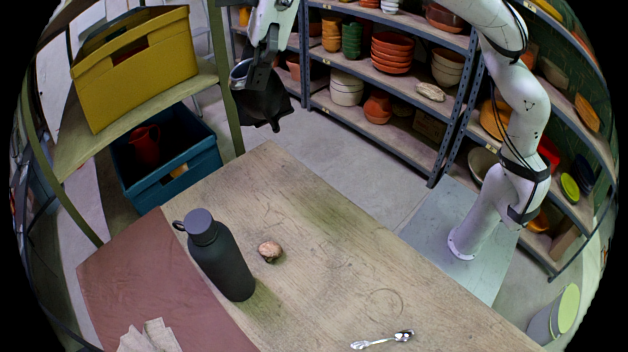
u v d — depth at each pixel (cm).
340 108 212.3
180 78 66.8
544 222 127.2
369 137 195.0
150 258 53.0
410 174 183.0
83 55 65.8
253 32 34.2
